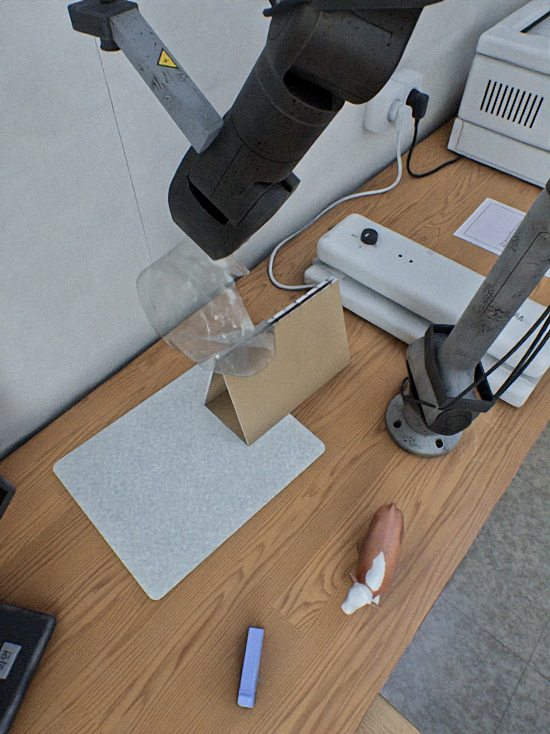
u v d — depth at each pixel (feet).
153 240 2.351
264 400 2.254
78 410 2.424
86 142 1.830
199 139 1.275
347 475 2.239
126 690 1.747
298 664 1.799
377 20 0.960
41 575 1.970
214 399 2.451
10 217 1.758
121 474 2.221
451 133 3.726
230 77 2.189
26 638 1.775
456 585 4.454
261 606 1.912
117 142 1.929
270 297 2.889
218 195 1.383
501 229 3.275
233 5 2.008
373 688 1.758
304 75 1.053
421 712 3.895
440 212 3.383
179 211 1.549
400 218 3.338
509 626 4.262
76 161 1.839
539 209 1.453
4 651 1.738
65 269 2.053
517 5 4.104
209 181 1.367
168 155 2.153
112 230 2.134
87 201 1.965
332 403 2.464
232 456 2.280
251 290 2.921
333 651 1.825
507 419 2.420
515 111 3.349
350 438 2.350
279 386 2.290
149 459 2.266
